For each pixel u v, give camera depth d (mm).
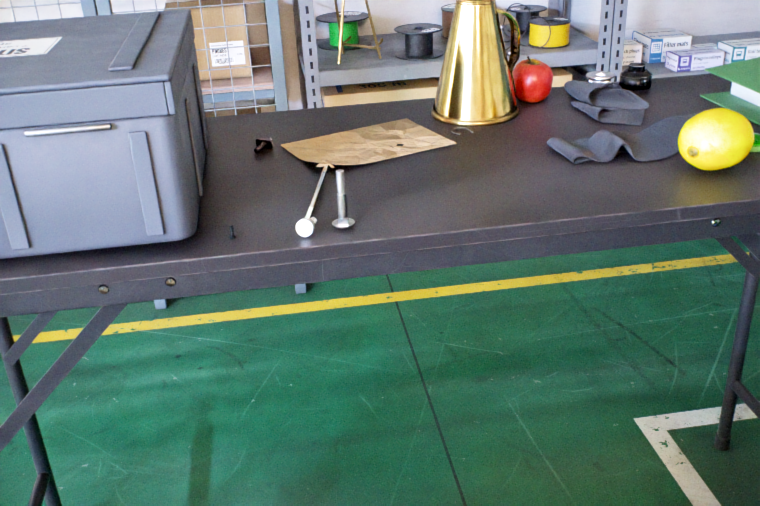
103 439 1778
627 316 2128
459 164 1043
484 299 2240
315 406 1848
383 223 893
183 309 2268
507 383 1892
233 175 1045
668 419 1750
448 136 1143
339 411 1828
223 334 2141
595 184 963
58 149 799
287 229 890
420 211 917
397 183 995
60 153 801
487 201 933
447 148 1099
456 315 2172
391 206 933
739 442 1675
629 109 1202
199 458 1708
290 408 1846
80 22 1051
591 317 2132
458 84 1171
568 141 1096
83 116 789
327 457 1692
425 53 2396
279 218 918
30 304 865
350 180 1011
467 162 1048
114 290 872
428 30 2366
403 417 1798
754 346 1979
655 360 1946
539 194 944
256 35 2669
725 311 2128
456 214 905
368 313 2202
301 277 898
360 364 1989
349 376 1946
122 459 1716
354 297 2282
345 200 873
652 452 1660
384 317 2180
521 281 2320
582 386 1868
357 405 1844
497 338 2063
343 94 2457
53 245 842
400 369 1962
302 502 1580
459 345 2043
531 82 1235
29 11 2537
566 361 1960
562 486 1586
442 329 2113
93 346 2118
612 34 2380
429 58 2373
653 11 2830
